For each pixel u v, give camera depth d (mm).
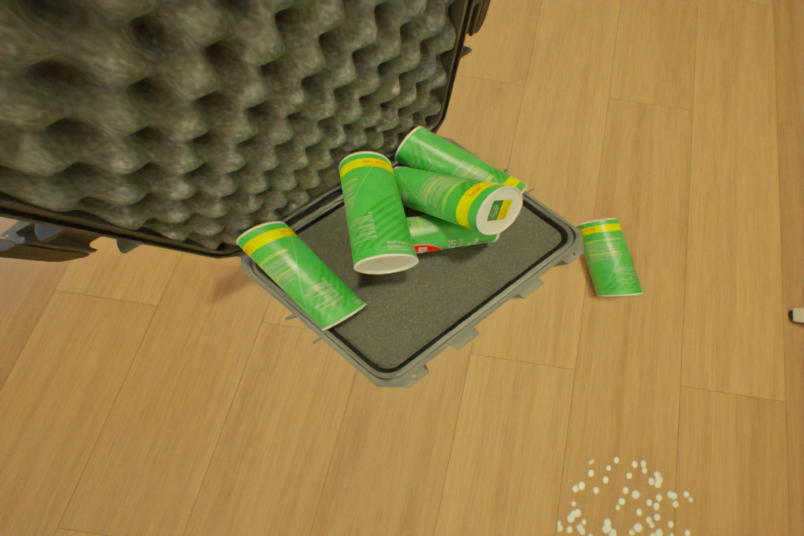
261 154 256
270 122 234
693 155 590
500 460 458
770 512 453
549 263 392
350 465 451
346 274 395
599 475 458
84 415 455
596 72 628
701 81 631
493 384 483
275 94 212
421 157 362
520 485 451
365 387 476
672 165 584
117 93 153
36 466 438
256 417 461
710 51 650
